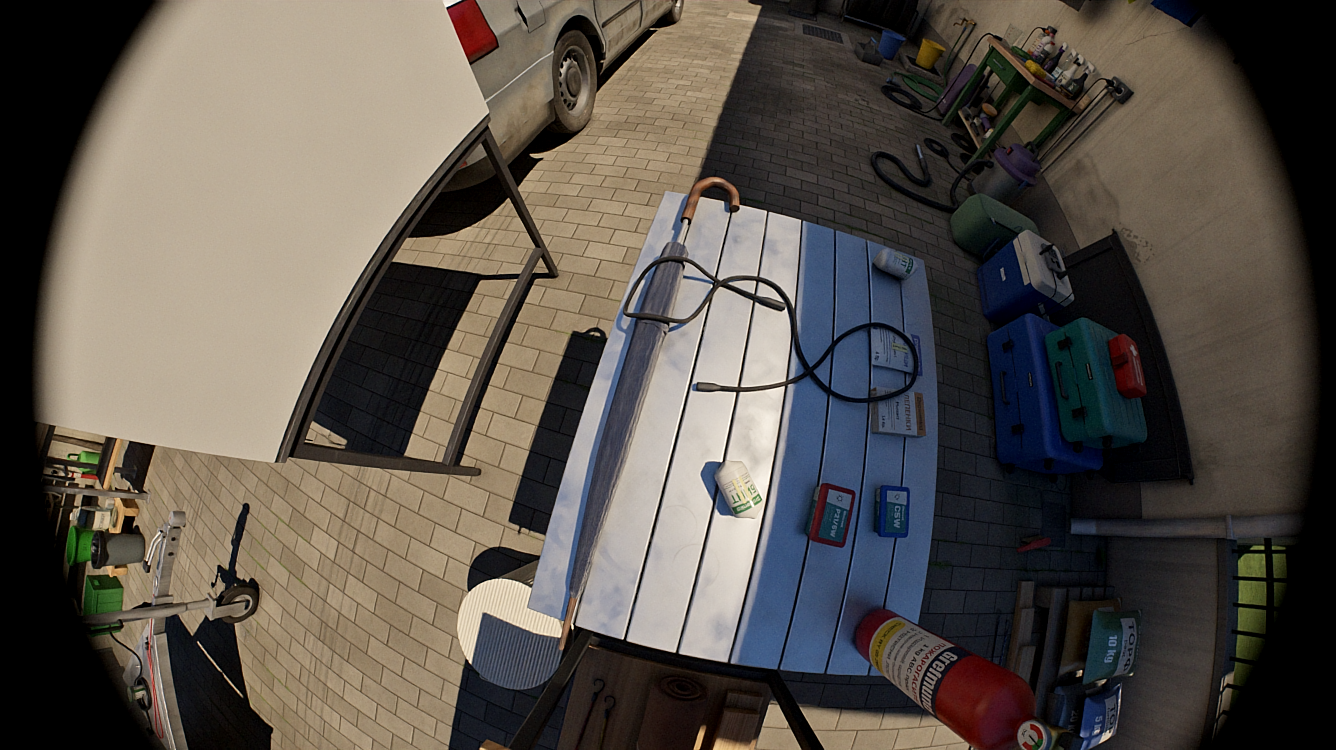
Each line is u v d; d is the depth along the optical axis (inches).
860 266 22.41
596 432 18.09
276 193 11.16
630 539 16.24
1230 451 15.52
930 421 18.51
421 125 19.38
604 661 26.04
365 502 40.32
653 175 63.09
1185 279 23.60
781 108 75.18
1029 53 48.05
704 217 23.50
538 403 46.63
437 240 57.55
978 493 42.39
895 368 19.34
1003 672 6.73
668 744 19.77
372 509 40.05
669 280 19.31
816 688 33.67
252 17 5.55
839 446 17.99
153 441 6.72
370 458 23.42
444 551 38.90
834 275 22.38
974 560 38.80
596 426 18.21
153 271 5.99
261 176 9.96
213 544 33.74
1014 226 49.94
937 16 93.89
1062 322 47.46
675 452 17.82
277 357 13.79
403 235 22.37
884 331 20.03
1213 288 19.03
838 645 14.23
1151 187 27.68
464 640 24.78
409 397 46.39
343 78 11.95
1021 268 44.34
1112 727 17.46
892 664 10.76
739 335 20.21
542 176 63.34
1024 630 32.67
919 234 60.34
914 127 77.67
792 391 19.07
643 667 25.95
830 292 21.50
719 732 22.39
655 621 14.81
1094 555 37.00
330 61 10.63
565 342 49.92
